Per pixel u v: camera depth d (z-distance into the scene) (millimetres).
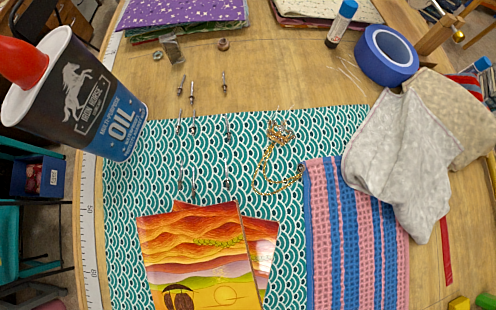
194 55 299
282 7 290
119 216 227
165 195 236
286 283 205
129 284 200
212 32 314
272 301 198
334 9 301
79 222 222
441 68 304
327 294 196
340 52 302
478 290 175
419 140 202
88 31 1297
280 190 235
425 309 178
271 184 241
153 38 311
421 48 268
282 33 312
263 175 244
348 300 191
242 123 263
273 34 311
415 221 197
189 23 289
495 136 163
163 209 231
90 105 157
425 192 208
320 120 264
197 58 297
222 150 253
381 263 204
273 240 198
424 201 206
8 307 484
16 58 80
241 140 257
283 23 316
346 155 236
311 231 221
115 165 247
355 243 214
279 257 215
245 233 202
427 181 208
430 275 194
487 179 232
